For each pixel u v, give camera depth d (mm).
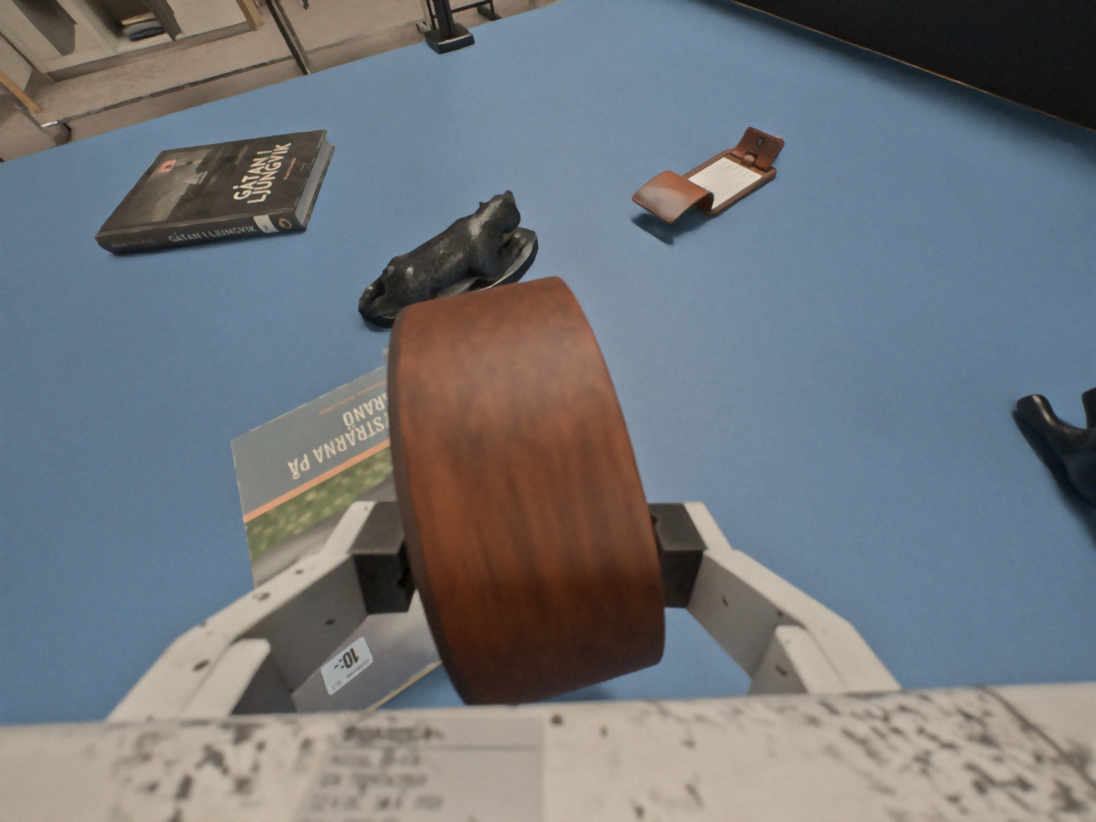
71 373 294
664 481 221
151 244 360
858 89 428
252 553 200
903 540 197
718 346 266
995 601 181
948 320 264
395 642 176
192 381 282
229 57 2788
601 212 349
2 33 2511
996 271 283
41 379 293
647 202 322
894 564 192
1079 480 193
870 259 297
